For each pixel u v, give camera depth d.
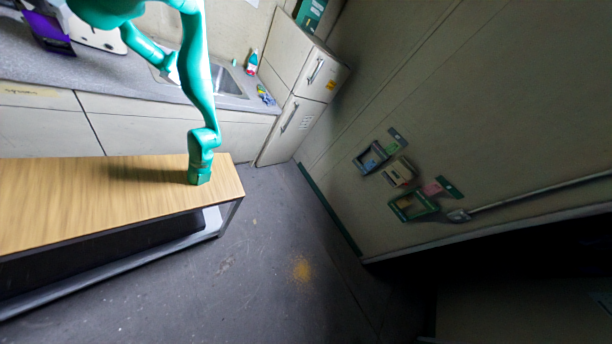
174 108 0.928
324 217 2.108
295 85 1.279
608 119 0.877
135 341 0.881
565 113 0.937
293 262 1.533
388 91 1.454
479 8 1.061
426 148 1.341
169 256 1.117
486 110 1.101
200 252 1.213
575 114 0.922
